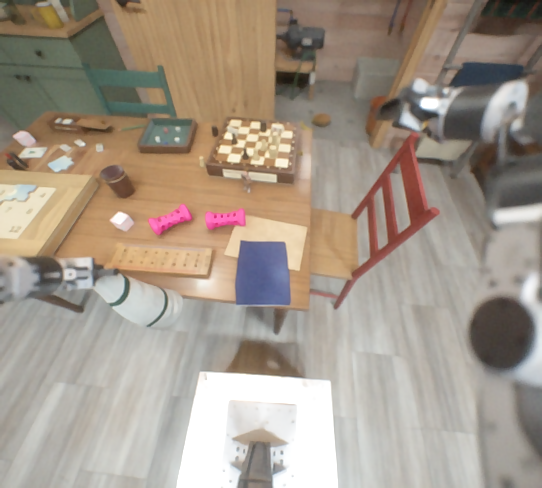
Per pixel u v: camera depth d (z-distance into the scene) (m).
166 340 1.268
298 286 0.660
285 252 0.706
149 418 1.087
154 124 1.052
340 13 2.371
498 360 0.158
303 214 0.799
